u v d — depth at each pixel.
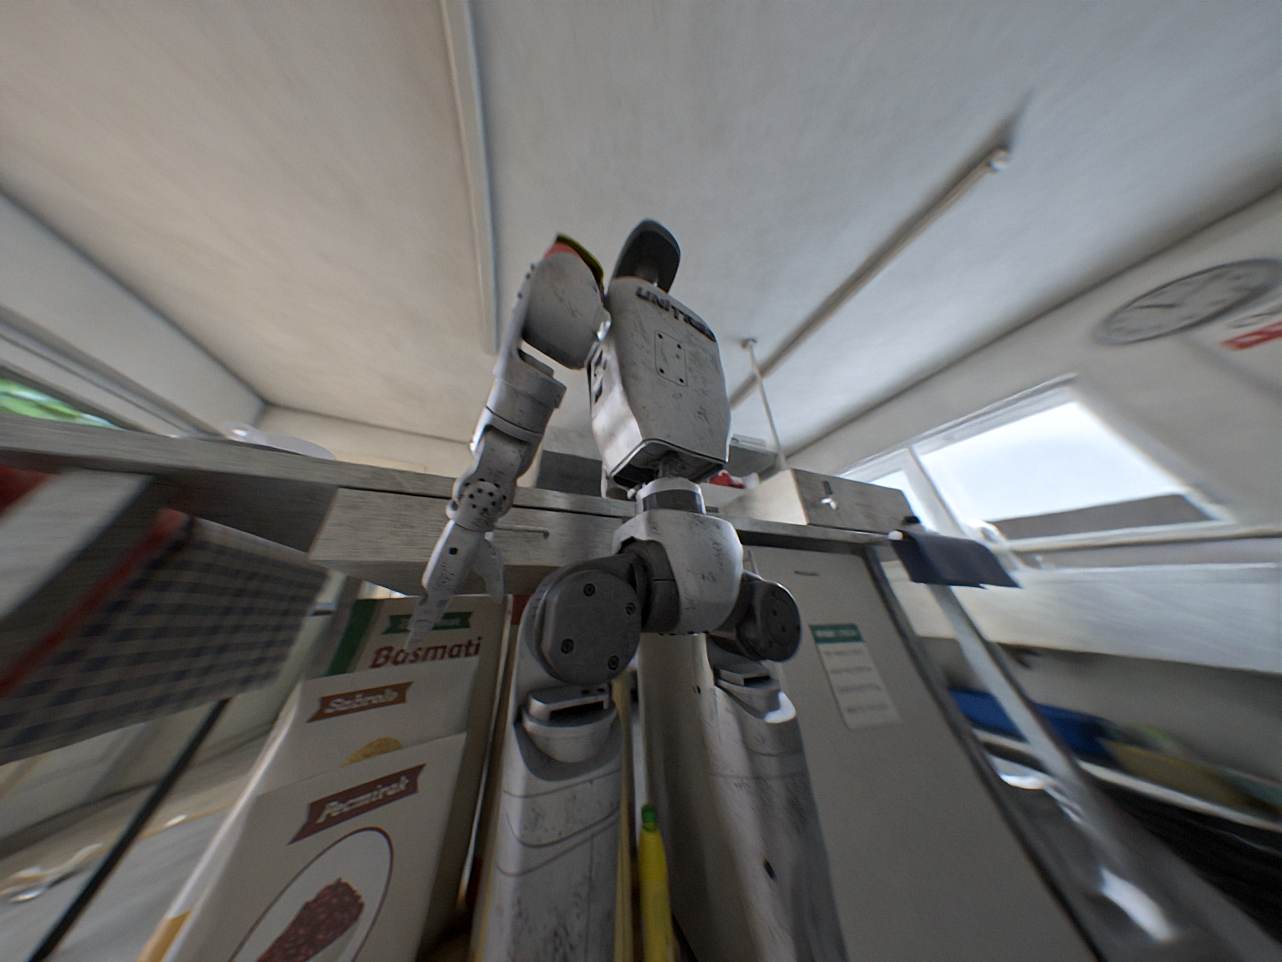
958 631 0.968
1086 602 1.430
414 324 1.816
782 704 0.340
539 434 0.282
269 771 0.586
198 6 1.126
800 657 0.681
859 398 2.547
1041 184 1.523
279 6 1.098
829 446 2.956
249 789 0.580
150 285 1.771
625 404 0.327
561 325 0.241
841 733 0.644
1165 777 1.388
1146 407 1.780
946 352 2.213
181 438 0.408
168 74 1.227
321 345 1.969
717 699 0.336
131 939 1.140
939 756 0.717
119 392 1.857
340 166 1.312
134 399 1.902
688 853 0.751
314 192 1.381
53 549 0.372
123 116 1.319
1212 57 1.365
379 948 0.472
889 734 0.690
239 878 0.462
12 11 1.211
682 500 0.317
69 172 1.466
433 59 1.115
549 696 0.245
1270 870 0.598
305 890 0.467
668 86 1.142
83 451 0.382
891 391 2.504
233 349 2.042
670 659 0.886
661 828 0.856
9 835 2.141
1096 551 1.802
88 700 0.520
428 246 1.488
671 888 0.803
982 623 1.615
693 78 1.136
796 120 1.230
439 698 0.682
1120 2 1.222
